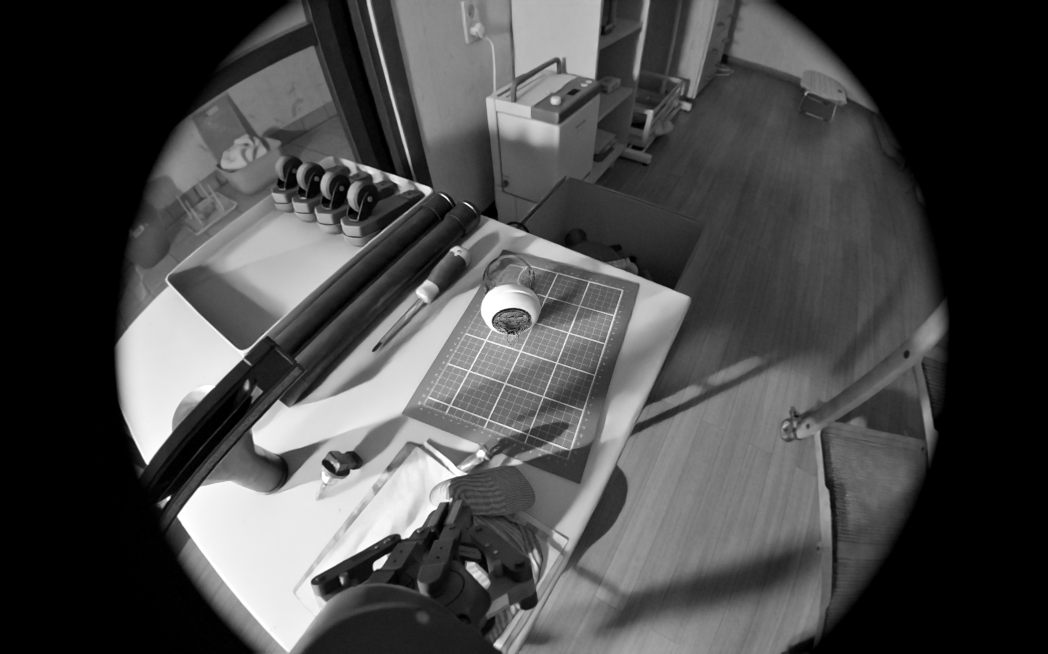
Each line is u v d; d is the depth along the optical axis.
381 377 0.452
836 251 1.473
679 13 1.819
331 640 0.061
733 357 1.177
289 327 0.454
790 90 2.579
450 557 0.188
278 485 0.368
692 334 1.232
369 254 0.526
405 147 1.024
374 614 0.072
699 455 0.999
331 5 0.683
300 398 0.437
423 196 0.649
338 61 0.751
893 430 1.006
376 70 0.828
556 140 1.021
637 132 1.807
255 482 0.340
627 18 1.305
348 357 0.470
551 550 0.338
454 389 0.439
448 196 0.596
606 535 0.891
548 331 0.486
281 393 0.314
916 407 1.044
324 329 0.457
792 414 0.972
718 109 2.266
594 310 0.504
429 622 0.080
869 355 1.168
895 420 1.025
